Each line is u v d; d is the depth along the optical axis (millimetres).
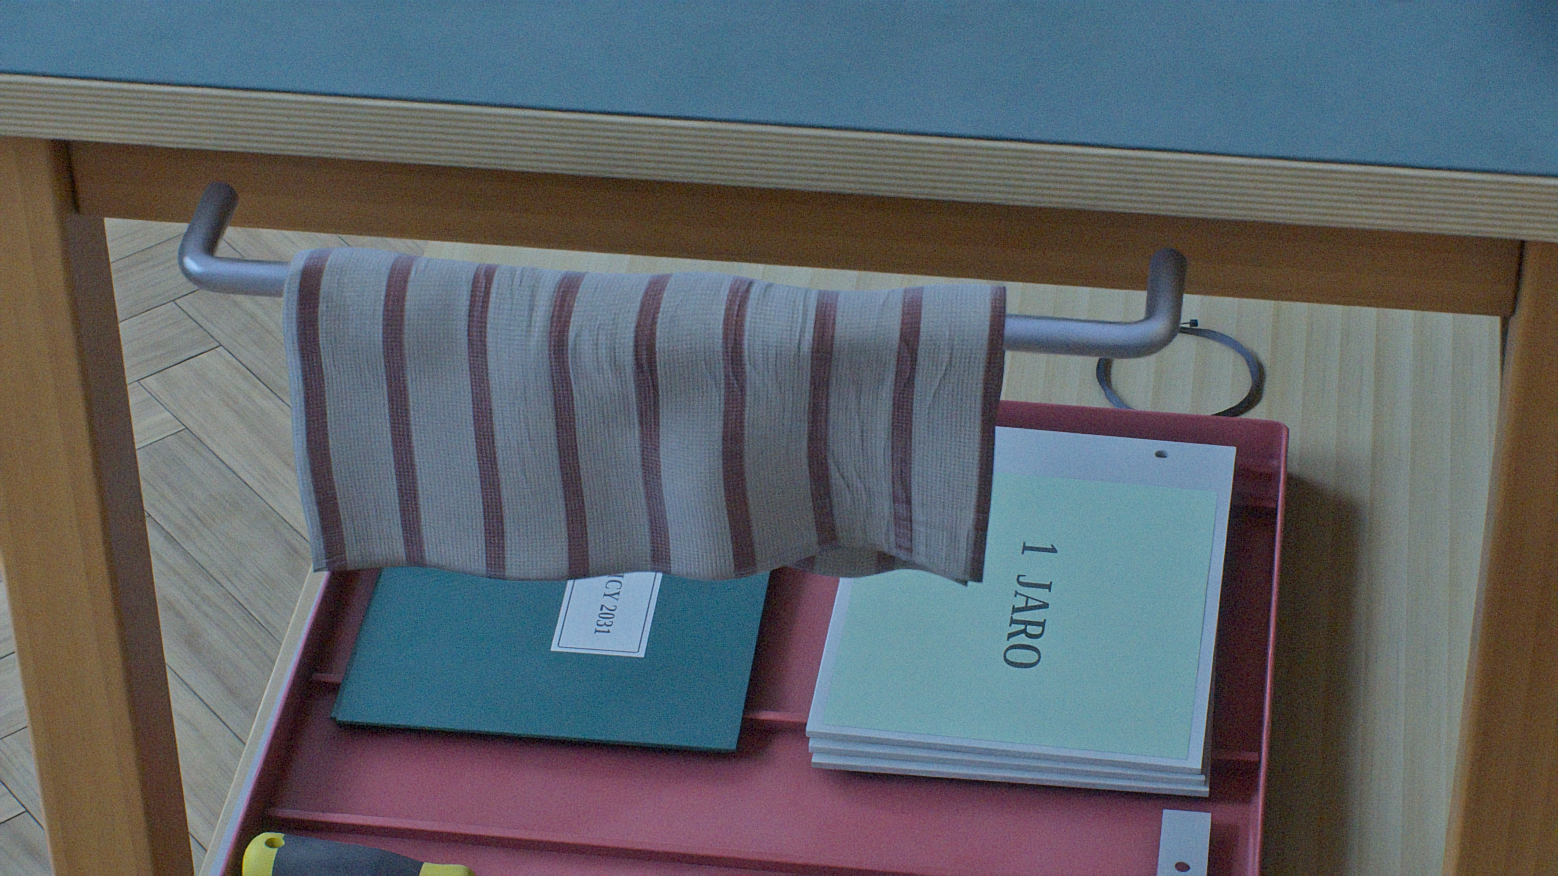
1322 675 1947
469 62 1350
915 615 1947
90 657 1545
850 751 1879
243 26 1370
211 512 2374
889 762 1877
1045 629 1938
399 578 1985
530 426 1333
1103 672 1912
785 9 1375
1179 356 2152
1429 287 1372
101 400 1483
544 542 1362
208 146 1356
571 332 1307
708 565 1357
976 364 1299
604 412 1325
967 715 1889
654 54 1353
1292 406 2116
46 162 1404
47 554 1516
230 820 1873
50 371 1461
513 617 1961
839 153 1323
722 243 1401
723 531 1346
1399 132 1311
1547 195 1296
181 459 2414
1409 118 1318
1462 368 2141
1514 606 1436
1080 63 1346
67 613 1533
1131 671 1913
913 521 1341
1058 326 1295
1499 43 1353
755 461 1328
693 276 1310
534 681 1924
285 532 2358
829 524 1351
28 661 1551
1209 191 1313
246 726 2224
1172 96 1330
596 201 1398
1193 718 1886
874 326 1295
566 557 1364
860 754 1879
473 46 1358
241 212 1421
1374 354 2151
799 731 1911
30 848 2149
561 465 1342
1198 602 1952
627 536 1361
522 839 1846
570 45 1358
